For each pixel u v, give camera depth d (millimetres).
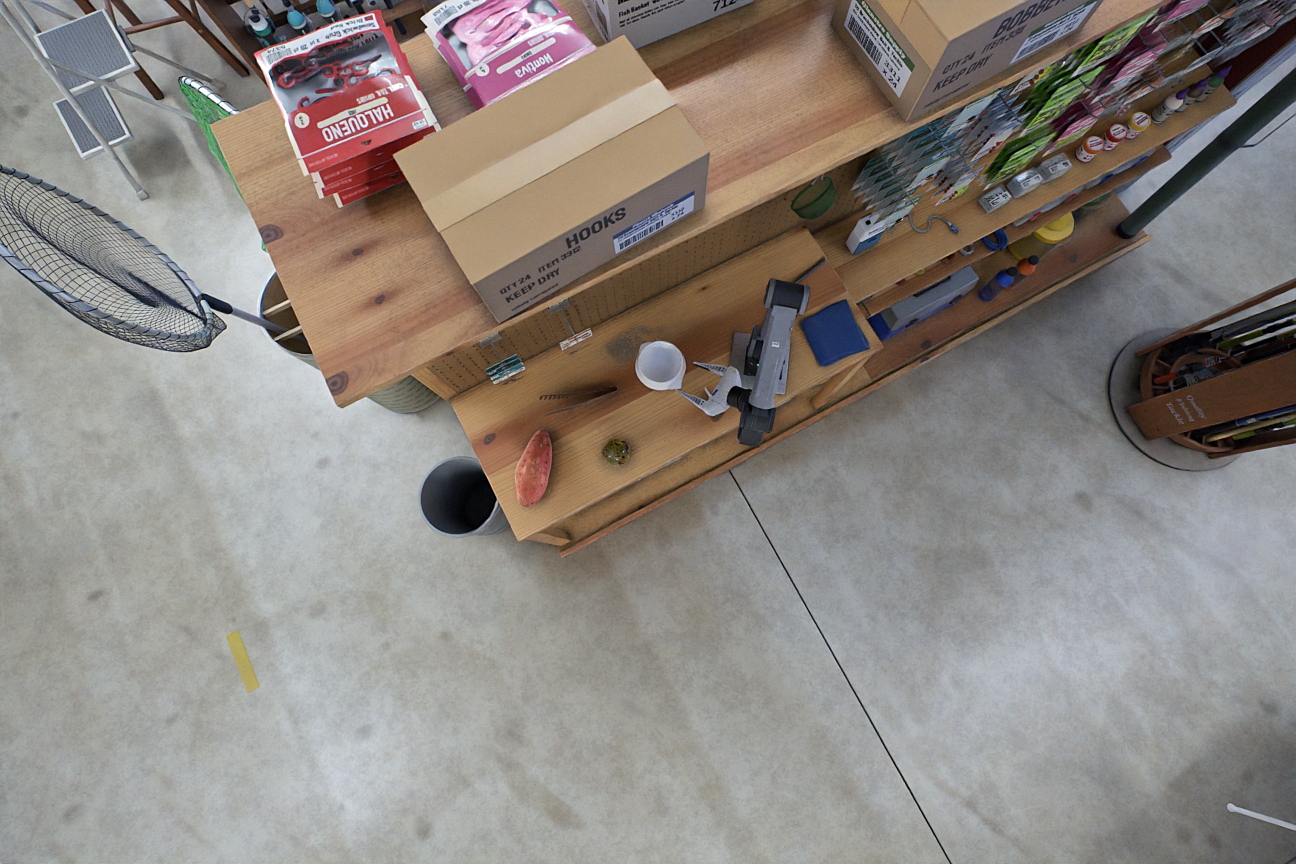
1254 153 2820
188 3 2929
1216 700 2335
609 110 890
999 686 2338
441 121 1044
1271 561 2444
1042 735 2303
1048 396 2575
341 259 990
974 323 2511
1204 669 2358
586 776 2261
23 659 2328
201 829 2216
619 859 2206
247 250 2676
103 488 2460
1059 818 2246
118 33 2358
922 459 2515
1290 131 2844
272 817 2224
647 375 1709
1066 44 1088
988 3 900
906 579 2417
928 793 2259
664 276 1710
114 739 2274
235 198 2726
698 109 1053
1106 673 2351
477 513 2445
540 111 890
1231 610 2404
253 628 2356
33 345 2578
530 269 884
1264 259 2713
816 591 2405
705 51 1077
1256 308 2665
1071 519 2470
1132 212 2755
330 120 920
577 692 2321
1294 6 1743
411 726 2290
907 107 1028
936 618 2387
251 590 2385
